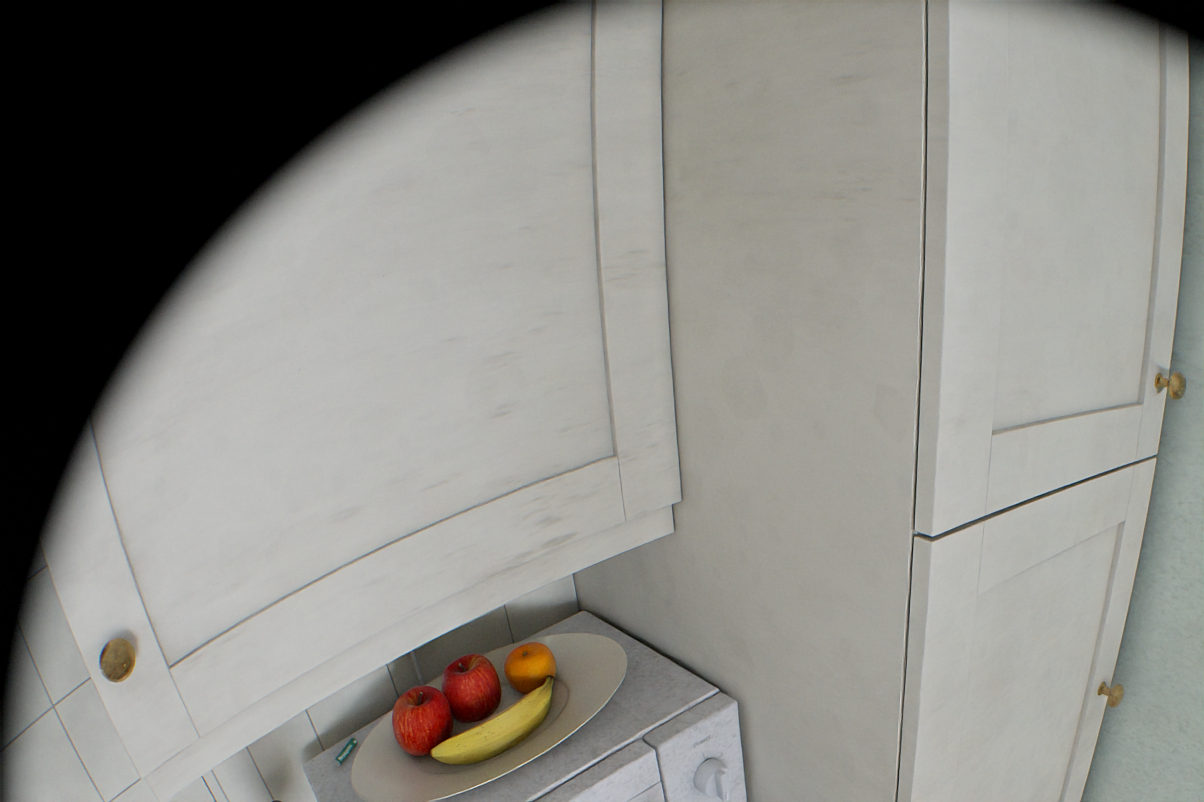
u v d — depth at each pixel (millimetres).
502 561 609
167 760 426
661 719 799
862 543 585
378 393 443
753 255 489
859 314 461
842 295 460
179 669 408
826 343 496
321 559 479
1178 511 811
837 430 538
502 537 597
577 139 417
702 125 430
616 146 439
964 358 456
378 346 420
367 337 408
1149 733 1013
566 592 1007
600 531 693
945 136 330
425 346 450
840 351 492
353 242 348
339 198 314
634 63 386
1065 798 1076
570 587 1008
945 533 551
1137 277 571
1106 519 744
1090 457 654
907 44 290
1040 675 818
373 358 423
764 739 843
